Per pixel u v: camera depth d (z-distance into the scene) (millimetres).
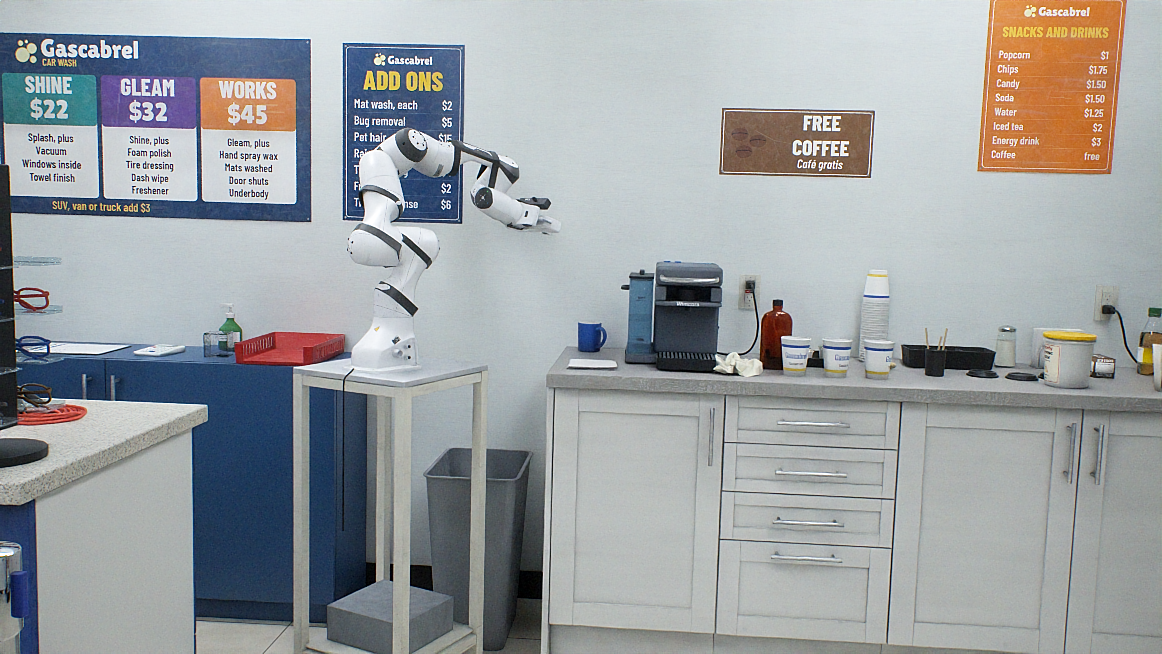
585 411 2955
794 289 3447
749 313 3467
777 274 3446
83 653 1850
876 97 3360
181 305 3617
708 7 3370
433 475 3221
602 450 2971
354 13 3461
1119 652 2911
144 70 3535
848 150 3383
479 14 3429
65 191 3602
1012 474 2888
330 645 2851
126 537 1984
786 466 2935
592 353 3356
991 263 3389
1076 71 3302
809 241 3426
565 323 3519
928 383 2927
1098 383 3020
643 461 2965
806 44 3359
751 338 3476
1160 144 3309
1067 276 3375
